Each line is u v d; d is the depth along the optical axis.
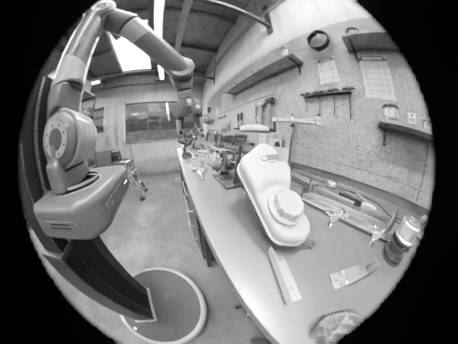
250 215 0.348
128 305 0.127
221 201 0.430
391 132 0.187
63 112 0.058
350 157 0.465
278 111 0.965
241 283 0.141
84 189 0.114
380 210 0.202
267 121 1.115
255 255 0.203
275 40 0.753
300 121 0.562
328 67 0.434
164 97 2.989
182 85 0.322
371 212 0.194
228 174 0.703
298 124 0.801
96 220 0.107
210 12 0.964
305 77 0.631
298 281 0.123
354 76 0.300
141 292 0.279
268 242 0.236
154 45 0.185
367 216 0.196
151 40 0.168
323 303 0.058
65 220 0.054
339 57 0.325
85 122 0.117
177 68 0.272
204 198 0.447
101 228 0.113
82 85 0.091
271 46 0.832
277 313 0.073
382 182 0.264
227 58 1.731
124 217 1.275
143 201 1.797
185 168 0.856
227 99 1.849
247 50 1.192
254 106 1.262
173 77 0.296
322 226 0.254
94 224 0.101
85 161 0.165
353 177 0.450
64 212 0.055
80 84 0.082
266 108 1.097
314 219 0.292
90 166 1.035
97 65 1.130
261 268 0.169
